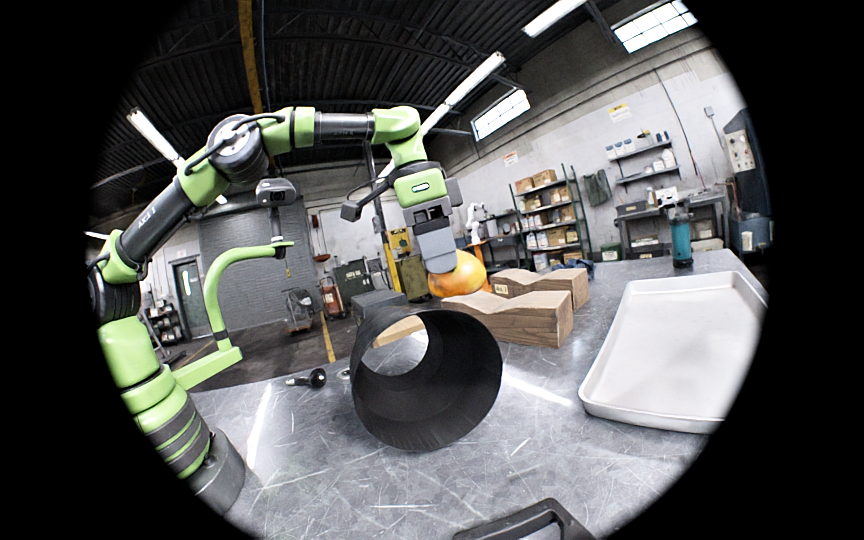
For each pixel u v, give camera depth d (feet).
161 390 0.272
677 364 0.476
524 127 12.190
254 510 0.221
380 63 9.243
